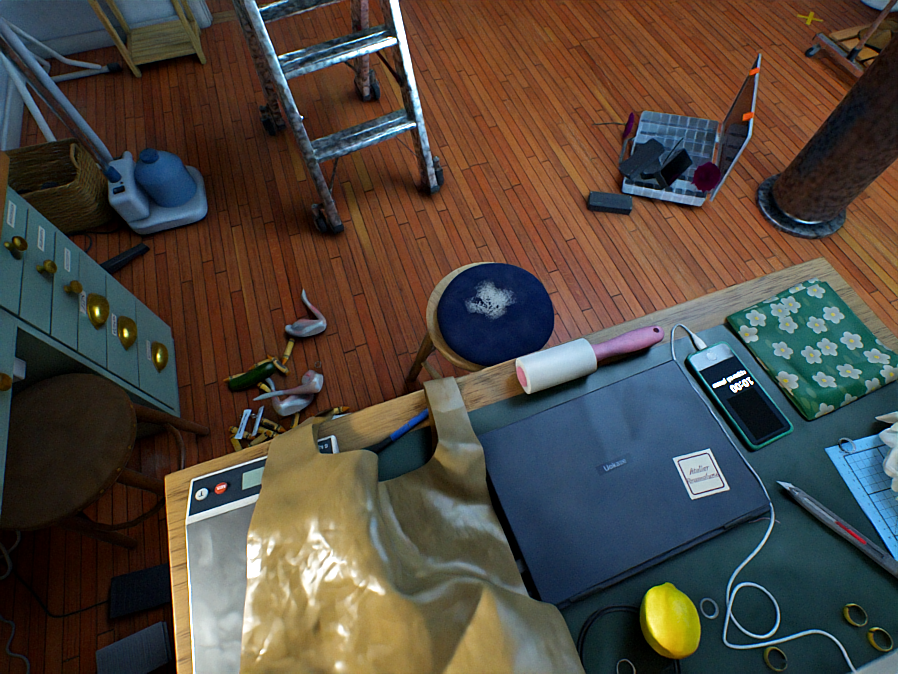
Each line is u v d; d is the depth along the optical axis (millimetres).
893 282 1645
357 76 1998
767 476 616
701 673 519
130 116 2076
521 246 1730
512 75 2192
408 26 2380
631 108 2079
